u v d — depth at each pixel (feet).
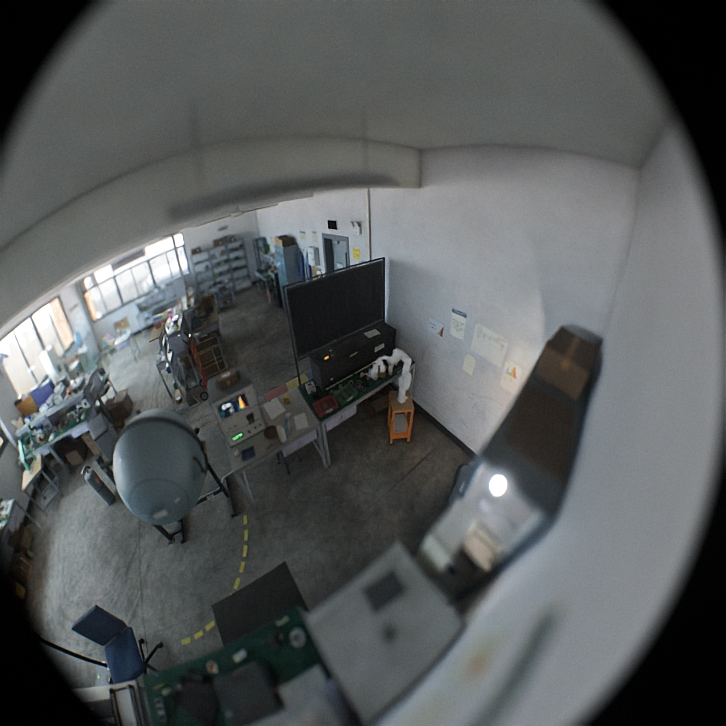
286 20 1.097
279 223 22.206
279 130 4.121
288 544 7.435
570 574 1.018
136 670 2.323
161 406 13.473
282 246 19.092
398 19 1.153
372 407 11.868
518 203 5.041
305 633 3.687
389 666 2.173
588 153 2.782
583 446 2.516
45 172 1.059
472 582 3.992
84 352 15.760
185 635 4.401
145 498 4.396
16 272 1.733
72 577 4.046
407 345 11.435
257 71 1.782
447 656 2.071
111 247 3.312
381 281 11.044
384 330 11.420
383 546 7.231
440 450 10.093
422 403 11.678
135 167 2.966
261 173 4.786
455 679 1.326
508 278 6.117
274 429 8.545
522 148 4.288
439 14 1.005
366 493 8.932
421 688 1.724
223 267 29.219
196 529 7.558
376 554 7.035
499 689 0.713
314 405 9.357
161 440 5.138
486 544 3.806
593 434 2.251
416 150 7.005
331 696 2.112
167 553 6.530
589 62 0.710
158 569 5.935
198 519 7.911
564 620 0.713
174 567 6.172
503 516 3.342
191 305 15.451
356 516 8.213
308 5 0.967
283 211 20.330
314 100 2.917
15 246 1.564
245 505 8.609
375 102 3.159
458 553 4.605
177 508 5.096
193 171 3.875
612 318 3.345
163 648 3.798
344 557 7.040
